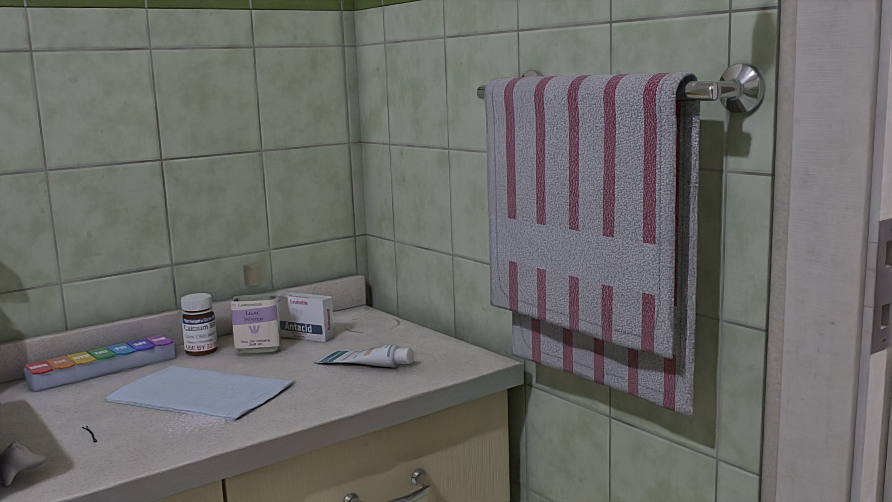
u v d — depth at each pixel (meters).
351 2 1.338
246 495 0.914
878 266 0.735
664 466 0.959
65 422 0.955
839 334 0.756
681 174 0.815
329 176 1.358
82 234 1.145
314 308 1.209
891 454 0.793
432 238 1.261
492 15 1.079
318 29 1.311
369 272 1.424
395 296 1.369
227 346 1.211
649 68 0.893
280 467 0.934
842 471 0.776
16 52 1.066
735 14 0.802
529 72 1.029
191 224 1.234
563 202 0.903
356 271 1.414
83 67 1.116
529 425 1.143
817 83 0.735
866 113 0.710
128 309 1.197
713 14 0.821
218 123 1.237
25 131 1.085
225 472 0.870
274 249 1.319
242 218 1.280
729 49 0.813
